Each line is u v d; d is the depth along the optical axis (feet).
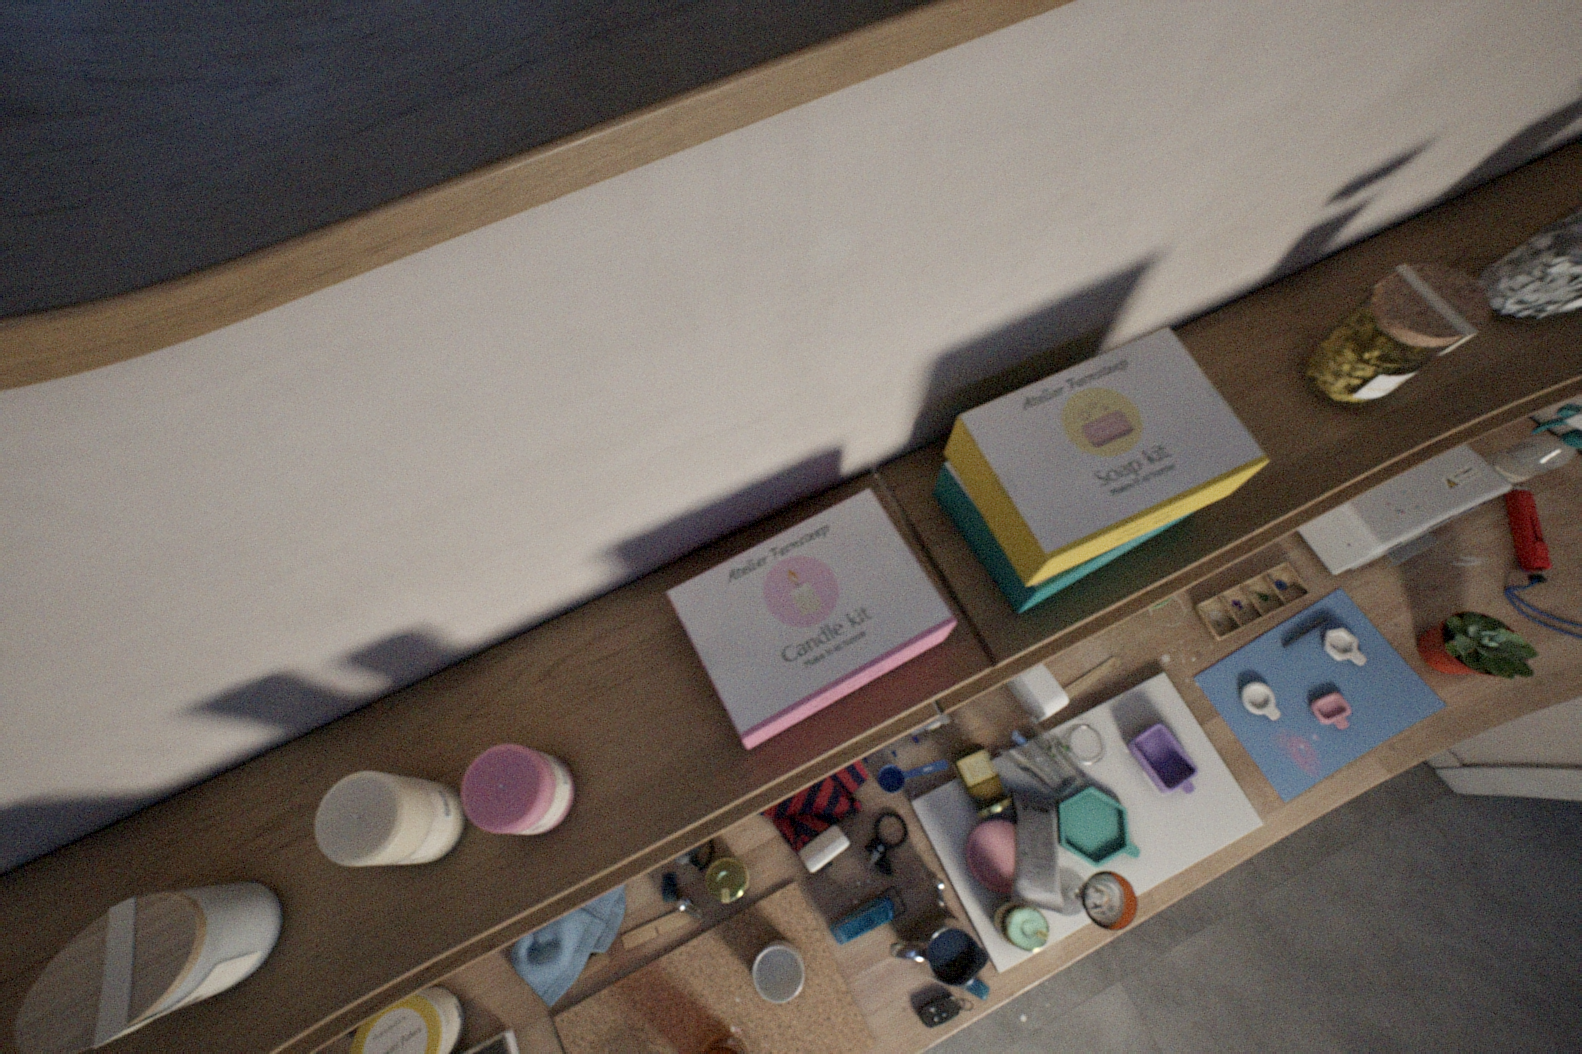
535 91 1.061
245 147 1.030
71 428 1.119
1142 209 1.987
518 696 2.397
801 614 2.240
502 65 1.079
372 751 2.345
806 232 1.469
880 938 4.290
